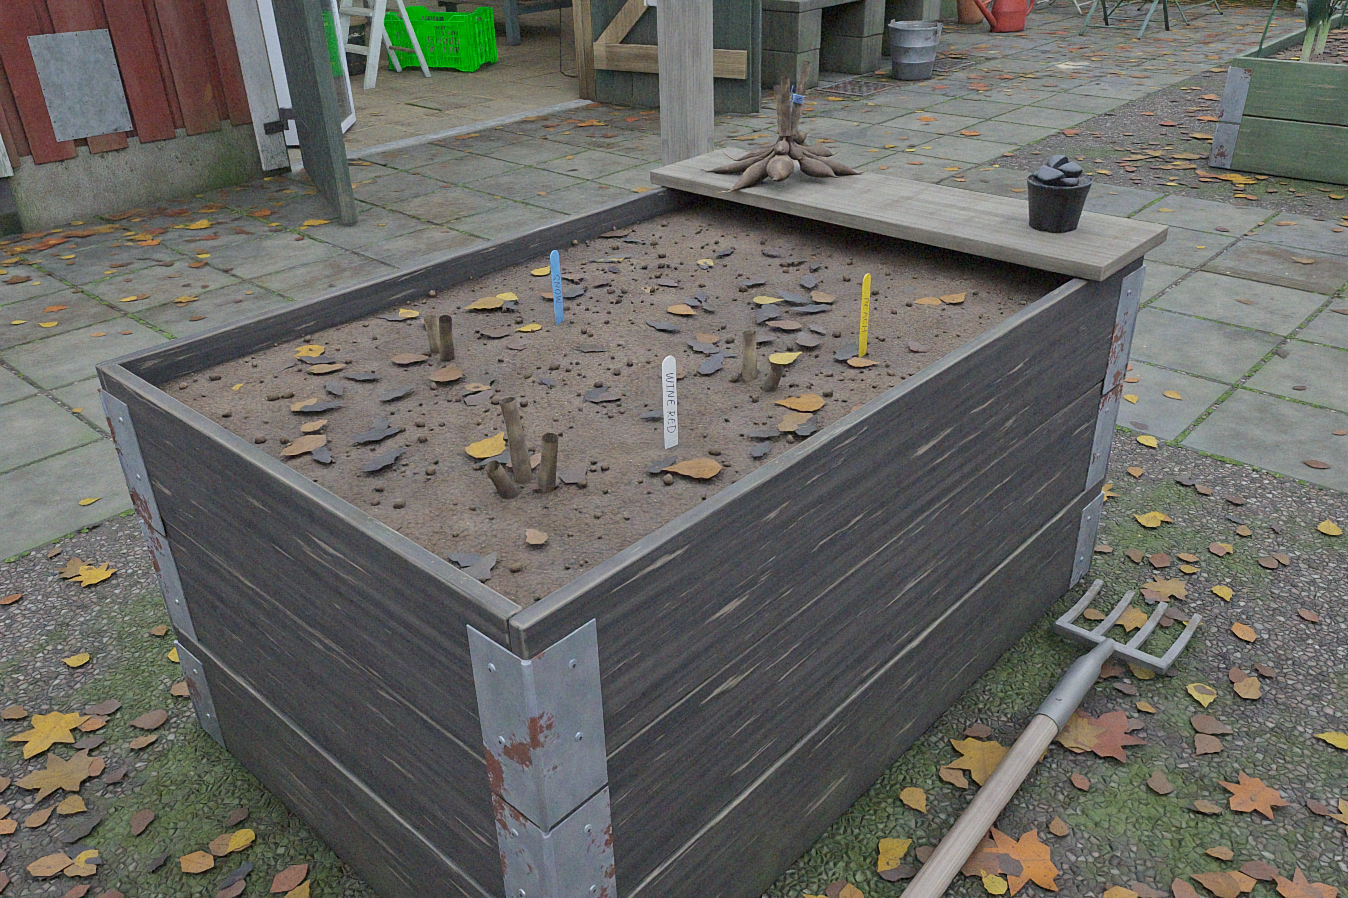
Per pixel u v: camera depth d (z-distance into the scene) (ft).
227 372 4.646
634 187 13.611
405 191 13.734
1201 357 8.726
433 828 3.801
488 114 17.675
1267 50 13.605
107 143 12.974
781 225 6.266
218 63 13.628
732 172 6.370
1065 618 5.767
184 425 3.990
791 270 5.614
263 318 4.845
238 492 3.871
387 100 18.906
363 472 3.908
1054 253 5.005
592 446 4.006
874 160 14.364
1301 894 4.332
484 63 21.916
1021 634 5.736
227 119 13.973
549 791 3.130
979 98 17.554
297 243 12.001
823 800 4.541
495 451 3.962
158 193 13.587
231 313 10.200
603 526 3.556
